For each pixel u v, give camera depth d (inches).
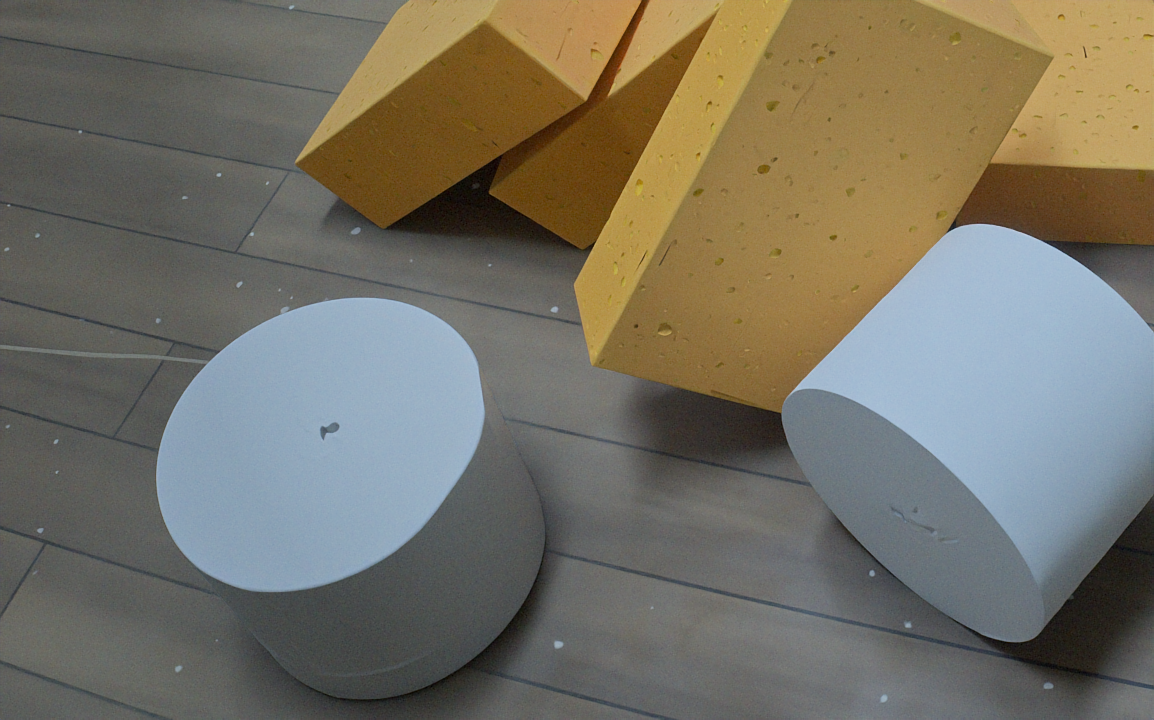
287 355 24.78
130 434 28.42
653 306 24.81
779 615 25.42
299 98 34.26
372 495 22.93
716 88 24.25
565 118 28.64
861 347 23.19
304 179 32.59
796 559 26.10
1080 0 31.64
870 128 24.56
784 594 25.67
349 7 36.22
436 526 22.86
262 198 32.29
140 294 30.70
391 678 24.22
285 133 33.55
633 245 25.04
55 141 33.82
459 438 23.56
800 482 27.09
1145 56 30.46
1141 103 29.63
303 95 34.31
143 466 27.93
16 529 27.10
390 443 23.54
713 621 25.41
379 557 22.22
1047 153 28.92
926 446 21.49
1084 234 30.09
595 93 28.09
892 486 23.22
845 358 23.16
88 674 25.14
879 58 24.00
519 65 26.48
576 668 24.95
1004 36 24.57
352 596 22.40
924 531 23.49
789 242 25.09
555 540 26.56
